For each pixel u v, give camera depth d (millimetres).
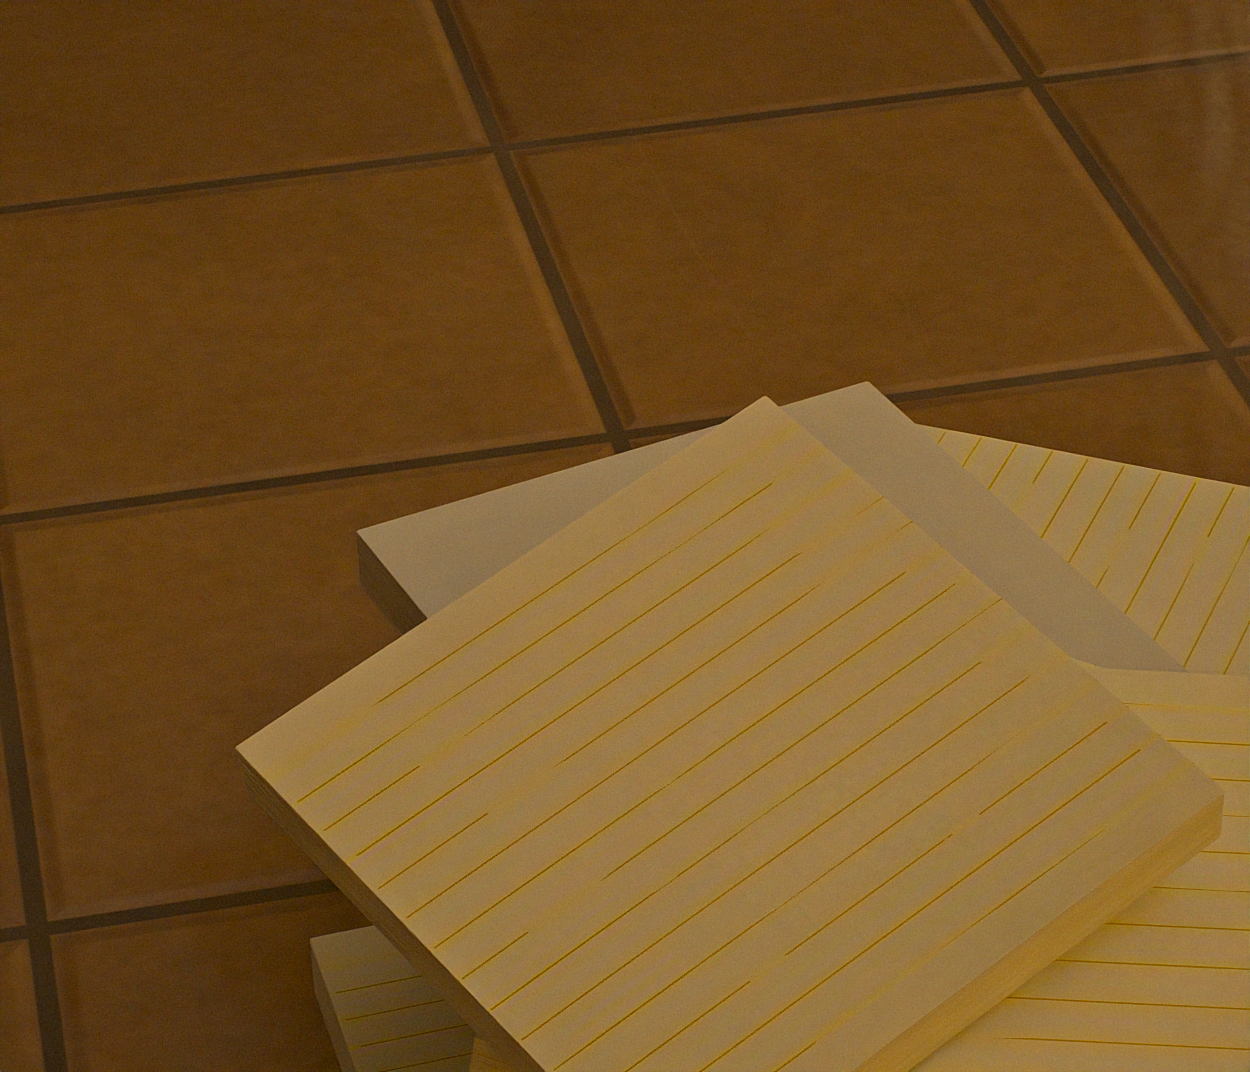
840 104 671
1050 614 450
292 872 492
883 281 617
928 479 476
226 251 634
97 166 662
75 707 525
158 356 606
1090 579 470
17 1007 471
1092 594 453
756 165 653
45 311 619
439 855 393
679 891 386
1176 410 580
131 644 538
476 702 405
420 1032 428
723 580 413
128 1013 470
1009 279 616
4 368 604
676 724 401
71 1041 466
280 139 668
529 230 636
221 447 581
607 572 415
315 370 600
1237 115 661
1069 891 382
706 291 616
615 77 683
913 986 376
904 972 377
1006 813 389
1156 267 617
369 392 594
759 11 704
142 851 497
